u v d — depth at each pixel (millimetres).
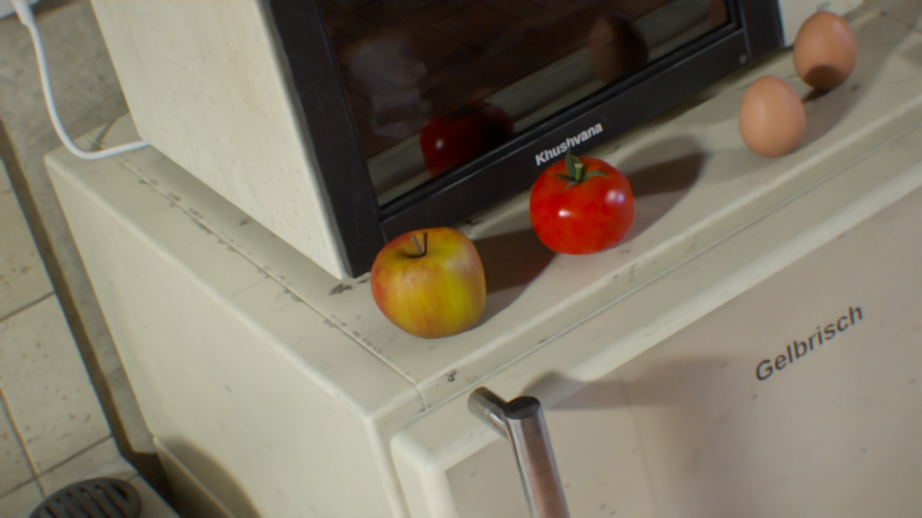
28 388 1690
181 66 1368
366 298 1305
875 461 1356
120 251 1519
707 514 1285
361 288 1317
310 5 1199
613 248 1287
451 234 1227
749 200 1302
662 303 1229
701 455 1264
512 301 1263
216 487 1614
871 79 1389
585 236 1259
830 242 1261
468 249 1224
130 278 1532
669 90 1370
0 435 1691
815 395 1302
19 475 1714
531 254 1303
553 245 1273
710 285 1234
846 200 1277
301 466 1366
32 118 1621
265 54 1216
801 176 1319
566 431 1196
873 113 1351
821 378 1299
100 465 1754
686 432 1250
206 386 1487
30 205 1646
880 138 1346
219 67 1301
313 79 1217
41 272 1660
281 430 1367
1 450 1696
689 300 1227
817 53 1362
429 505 1171
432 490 1161
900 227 1290
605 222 1257
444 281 1207
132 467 1740
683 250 1285
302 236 1317
